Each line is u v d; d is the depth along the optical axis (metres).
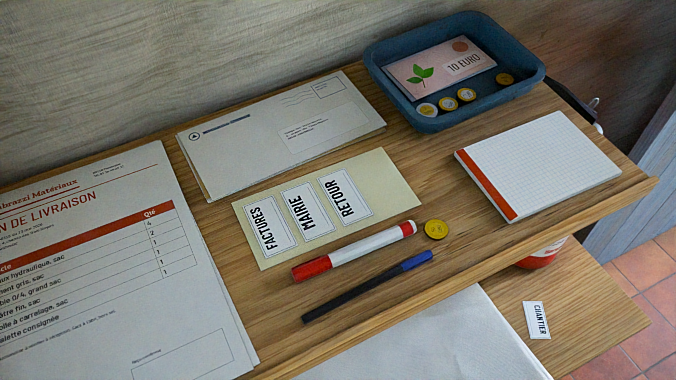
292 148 0.616
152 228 0.557
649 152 1.006
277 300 0.510
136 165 0.607
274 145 0.619
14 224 0.561
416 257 0.528
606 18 0.944
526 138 0.620
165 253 0.539
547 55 0.940
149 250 0.541
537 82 0.645
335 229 0.555
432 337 0.946
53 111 0.568
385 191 0.584
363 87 0.684
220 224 0.562
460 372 0.911
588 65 1.047
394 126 0.643
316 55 0.688
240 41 0.612
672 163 1.127
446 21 0.714
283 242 0.546
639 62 1.139
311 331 0.492
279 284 0.520
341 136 0.626
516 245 0.538
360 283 0.520
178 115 0.658
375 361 0.924
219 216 0.568
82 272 0.527
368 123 0.638
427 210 0.571
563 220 0.562
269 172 0.595
